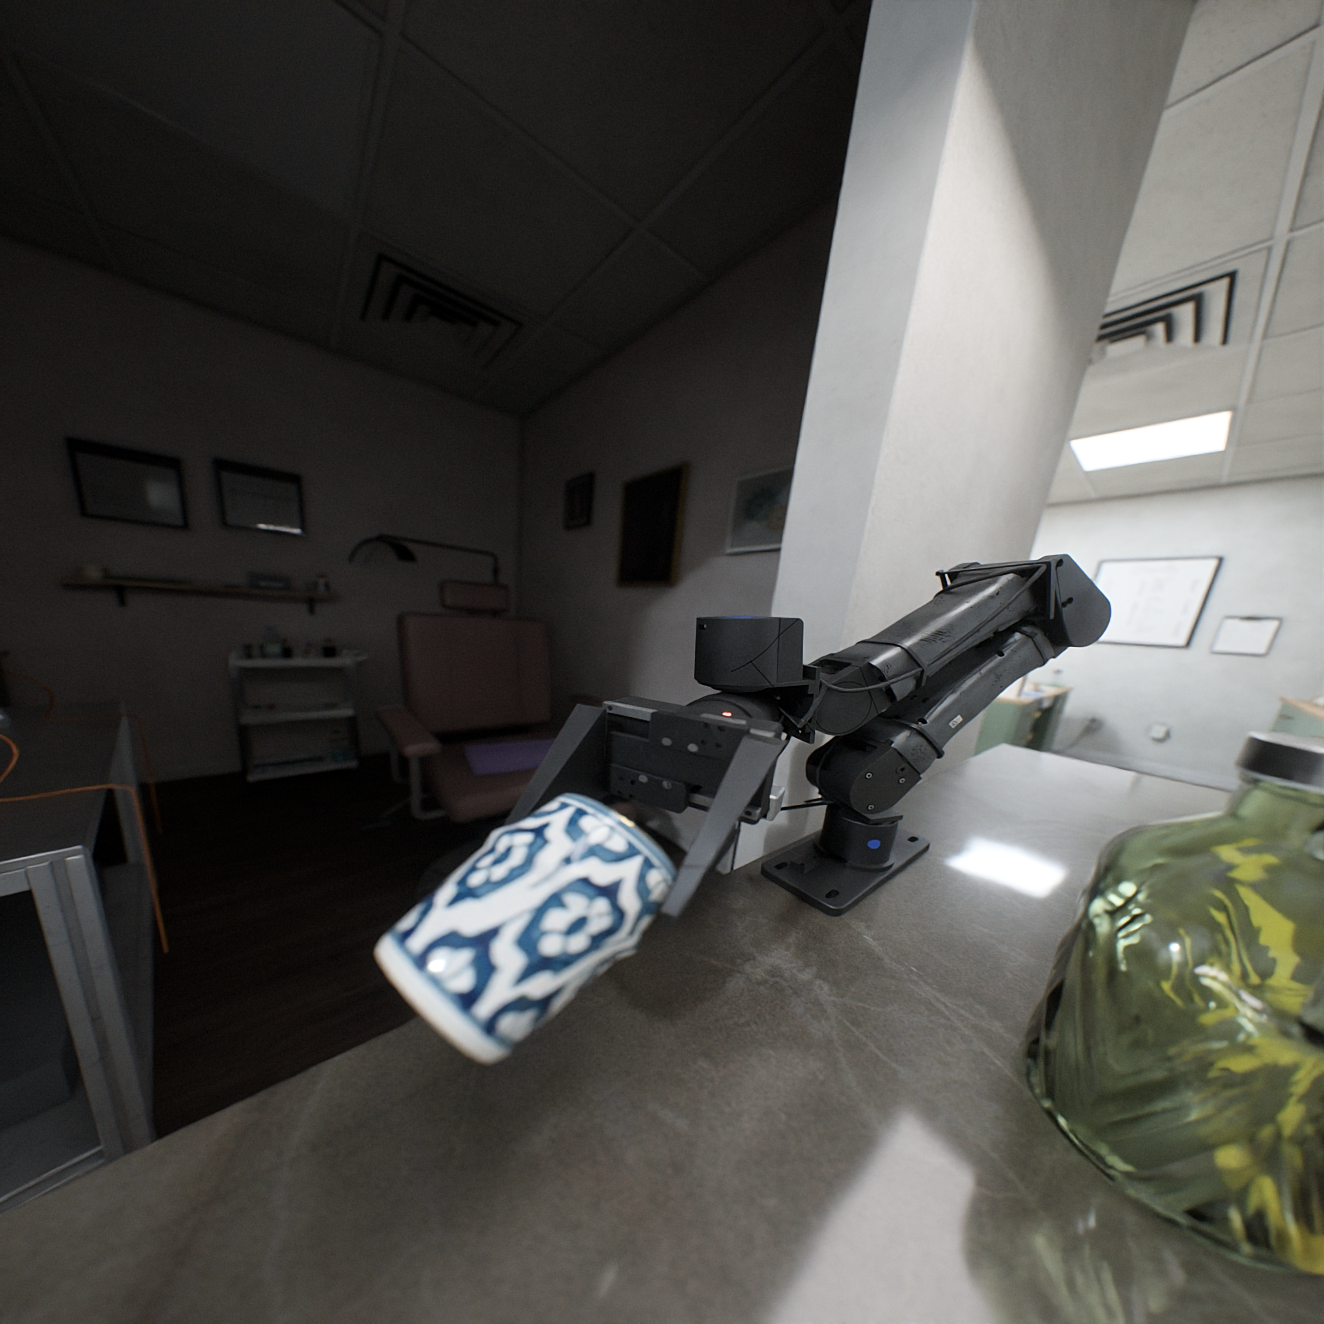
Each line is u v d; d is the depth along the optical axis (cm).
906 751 35.7
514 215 125.4
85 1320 12.8
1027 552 94.3
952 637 34.7
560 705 249.4
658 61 88.4
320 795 195.3
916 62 43.7
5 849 49.7
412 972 12.3
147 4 84.5
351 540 222.4
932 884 38.1
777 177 109.7
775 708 32.1
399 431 223.5
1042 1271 15.1
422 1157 17.1
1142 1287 14.9
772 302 128.1
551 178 113.9
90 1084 56.7
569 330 175.1
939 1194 17.0
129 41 90.5
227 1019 91.1
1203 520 295.9
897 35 44.8
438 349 192.4
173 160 115.9
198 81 96.8
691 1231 15.5
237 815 173.2
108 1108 58.5
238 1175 16.2
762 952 28.9
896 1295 14.3
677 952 28.4
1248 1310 14.5
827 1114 19.5
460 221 128.5
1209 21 77.6
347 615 229.1
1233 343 156.3
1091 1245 15.8
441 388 228.9
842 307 51.0
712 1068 21.2
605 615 207.4
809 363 120.7
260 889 131.3
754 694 31.6
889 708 40.2
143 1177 15.9
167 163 116.8
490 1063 20.7
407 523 235.6
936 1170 17.8
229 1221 15.0
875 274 48.1
